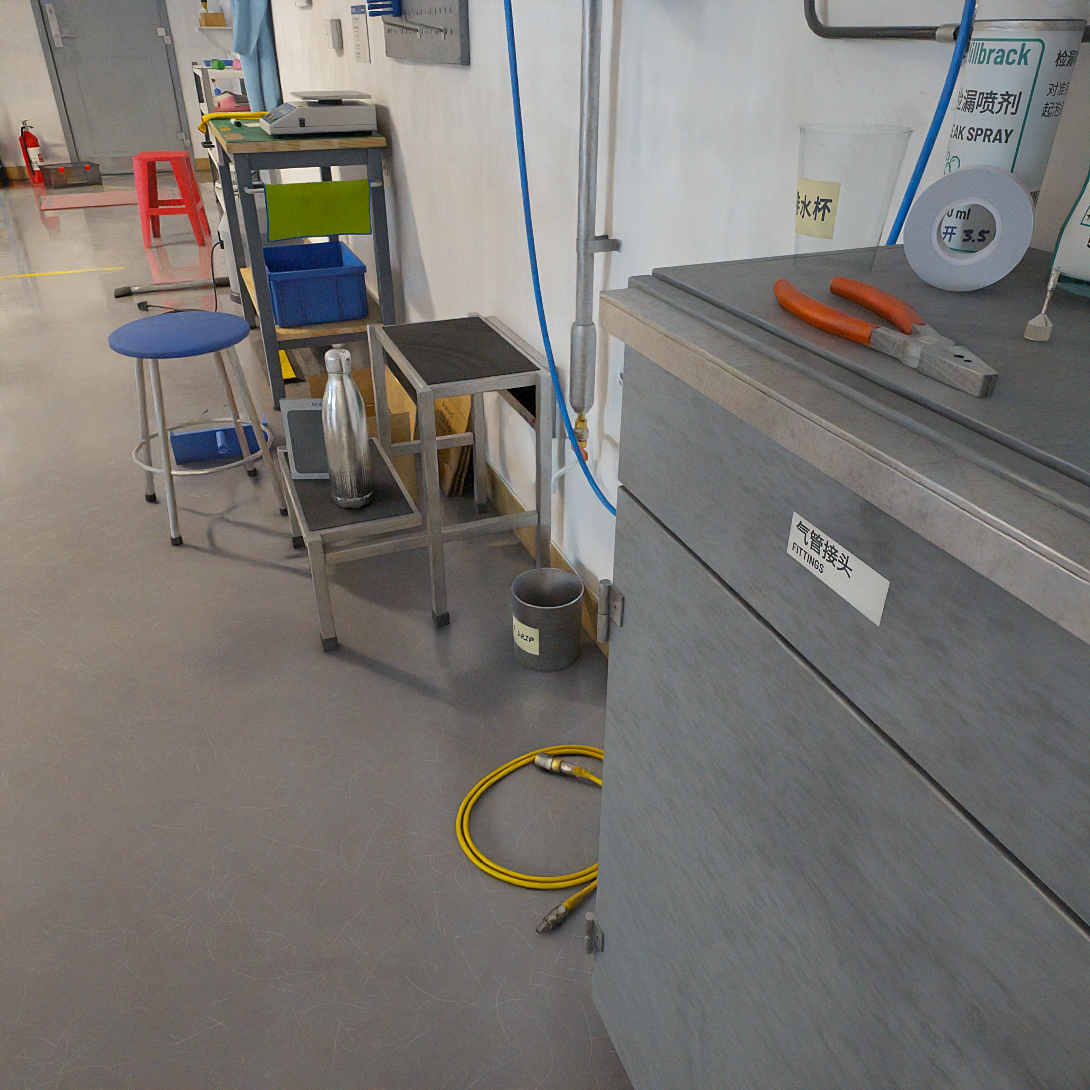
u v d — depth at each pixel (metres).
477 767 1.424
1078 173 0.629
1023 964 0.375
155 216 5.002
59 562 1.972
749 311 0.510
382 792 1.377
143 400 2.080
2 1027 1.053
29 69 6.686
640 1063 0.893
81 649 1.695
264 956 1.134
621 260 1.319
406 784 1.392
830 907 0.507
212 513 2.171
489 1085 0.995
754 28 0.932
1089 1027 0.348
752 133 0.969
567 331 1.565
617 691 0.758
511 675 1.626
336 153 2.471
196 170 7.407
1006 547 0.307
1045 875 0.354
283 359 3.117
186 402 2.817
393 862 1.261
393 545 1.634
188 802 1.360
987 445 0.353
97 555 1.998
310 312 2.716
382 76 2.470
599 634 0.747
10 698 1.571
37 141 6.738
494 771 1.405
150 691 1.588
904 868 0.437
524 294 1.734
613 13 1.203
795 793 0.520
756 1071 0.641
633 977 0.862
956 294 0.543
